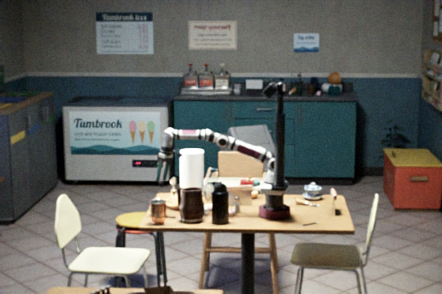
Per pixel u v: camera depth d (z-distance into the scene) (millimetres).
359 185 7954
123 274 4198
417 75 8124
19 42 8175
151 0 8144
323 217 4185
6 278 5364
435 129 7344
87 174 7868
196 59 8238
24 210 6812
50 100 7570
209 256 5455
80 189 7815
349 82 8172
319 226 4023
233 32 8154
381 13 8035
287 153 7841
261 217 4175
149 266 5595
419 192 6914
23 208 6784
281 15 8097
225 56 8214
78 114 7751
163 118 7710
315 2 8052
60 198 4327
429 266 5583
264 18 8113
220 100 7788
